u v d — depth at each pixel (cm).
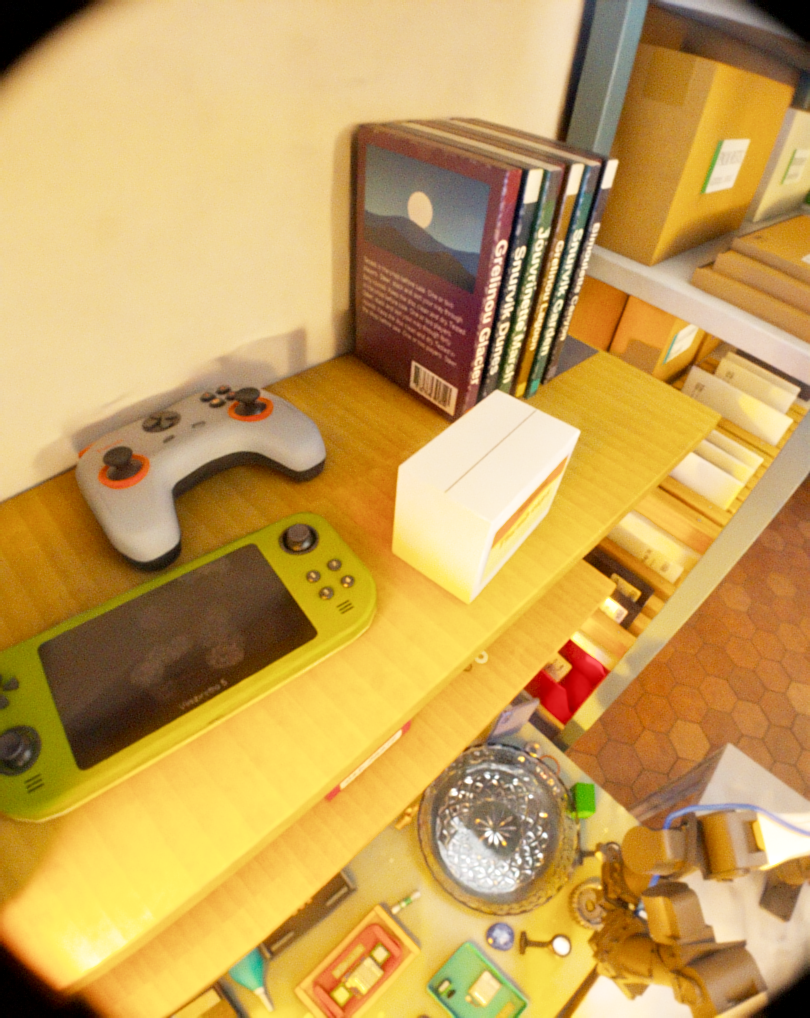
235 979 67.4
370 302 42.7
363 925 75.6
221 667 25.3
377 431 41.2
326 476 37.2
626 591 92.9
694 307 52.9
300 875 43.1
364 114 35.6
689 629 228.1
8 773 20.5
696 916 51.7
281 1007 68.3
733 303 52.1
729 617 234.2
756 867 57.4
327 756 24.4
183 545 32.0
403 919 78.6
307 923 75.5
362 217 38.5
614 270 57.3
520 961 75.5
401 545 31.9
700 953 49.7
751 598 242.9
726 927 80.8
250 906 41.0
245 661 25.7
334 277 43.0
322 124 34.0
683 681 210.4
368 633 29.1
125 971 36.0
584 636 92.8
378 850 85.5
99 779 21.2
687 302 53.2
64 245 27.5
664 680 210.1
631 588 91.7
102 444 32.9
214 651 25.9
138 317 33.3
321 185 36.9
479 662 58.7
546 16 40.6
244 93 29.2
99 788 21.3
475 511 25.9
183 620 26.9
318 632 27.1
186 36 24.9
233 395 36.7
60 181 25.3
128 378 35.3
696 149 48.1
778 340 48.3
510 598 31.5
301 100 31.9
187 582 28.4
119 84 24.3
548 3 39.8
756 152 61.2
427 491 27.3
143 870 20.2
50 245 26.9
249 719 25.3
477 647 29.3
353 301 46.0
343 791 48.4
